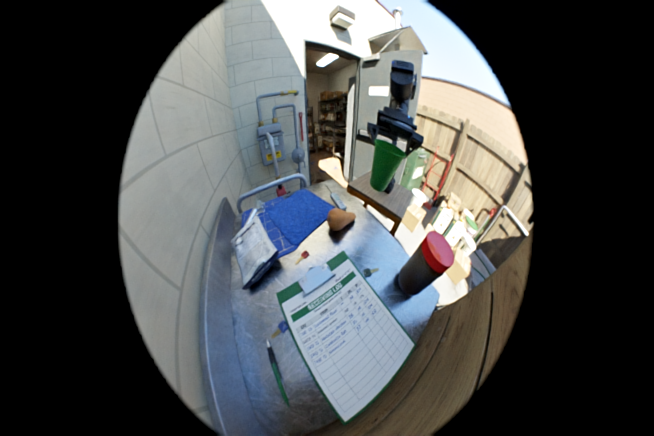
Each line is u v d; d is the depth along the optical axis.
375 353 0.163
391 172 0.237
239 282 0.266
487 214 0.854
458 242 1.142
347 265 0.311
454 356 0.062
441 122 1.289
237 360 0.130
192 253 0.172
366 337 0.189
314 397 0.110
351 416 0.077
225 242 0.306
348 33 0.609
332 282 0.281
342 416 0.078
